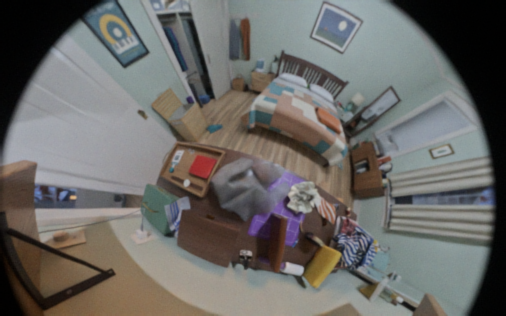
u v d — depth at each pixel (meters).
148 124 0.426
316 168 1.227
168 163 0.337
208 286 0.184
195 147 0.334
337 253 0.212
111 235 0.091
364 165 0.819
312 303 0.152
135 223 0.225
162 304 0.067
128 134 0.289
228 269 0.304
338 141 0.643
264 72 0.667
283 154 1.230
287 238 0.332
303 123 0.699
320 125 0.645
